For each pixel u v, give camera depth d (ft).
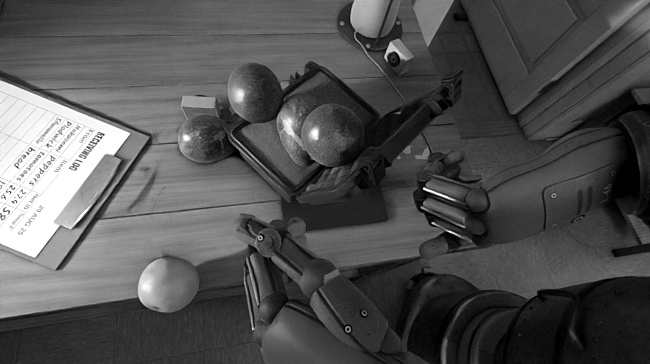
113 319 3.763
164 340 3.750
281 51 2.046
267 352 0.449
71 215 1.463
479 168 5.291
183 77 1.870
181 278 1.261
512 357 1.861
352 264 1.578
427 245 0.758
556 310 1.728
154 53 1.908
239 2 2.163
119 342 3.682
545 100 5.214
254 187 1.665
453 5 6.827
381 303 4.243
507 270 4.662
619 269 4.914
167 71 1.871
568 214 0.578
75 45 1.855
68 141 1.605
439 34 6.417
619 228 5.203
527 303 2.057
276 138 1.511
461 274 4.545
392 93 2.034
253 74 1.253
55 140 1.597
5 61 1.754
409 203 1.749
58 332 3.641
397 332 3.471
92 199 1.504
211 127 1.494
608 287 1.604
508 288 4.558
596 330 1.441
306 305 0.442
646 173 0.498
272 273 0.495
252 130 1.510
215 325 3.881
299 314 0.429
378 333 0.406
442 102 1.123
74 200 1.490
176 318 3.854
